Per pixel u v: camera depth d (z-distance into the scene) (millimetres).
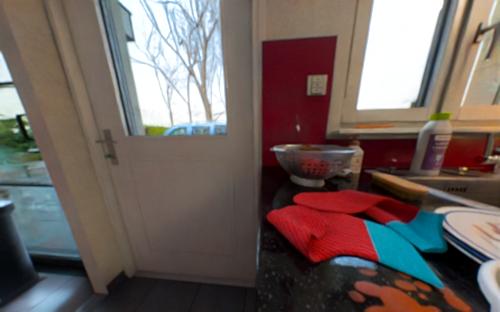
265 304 96
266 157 555
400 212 194
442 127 367
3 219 657
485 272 63
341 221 183
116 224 718
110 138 633
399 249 137
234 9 476
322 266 123
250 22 481
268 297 100
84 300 686
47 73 511
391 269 120
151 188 685
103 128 631
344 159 255
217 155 610
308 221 177
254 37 455
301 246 127
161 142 621
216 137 585
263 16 449
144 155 644
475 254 119
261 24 454
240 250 725
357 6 457
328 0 423
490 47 416
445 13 460
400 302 95
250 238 701
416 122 537
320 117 500
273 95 497
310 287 106
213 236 720
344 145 515
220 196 659
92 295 708
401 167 512
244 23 483
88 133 601
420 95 528
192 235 731
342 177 395
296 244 133
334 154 244
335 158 248
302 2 431
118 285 755
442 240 138
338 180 368
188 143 610
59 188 576
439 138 372
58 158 540
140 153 644
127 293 716
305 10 435
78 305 666
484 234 139
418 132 448
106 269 706
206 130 5752
